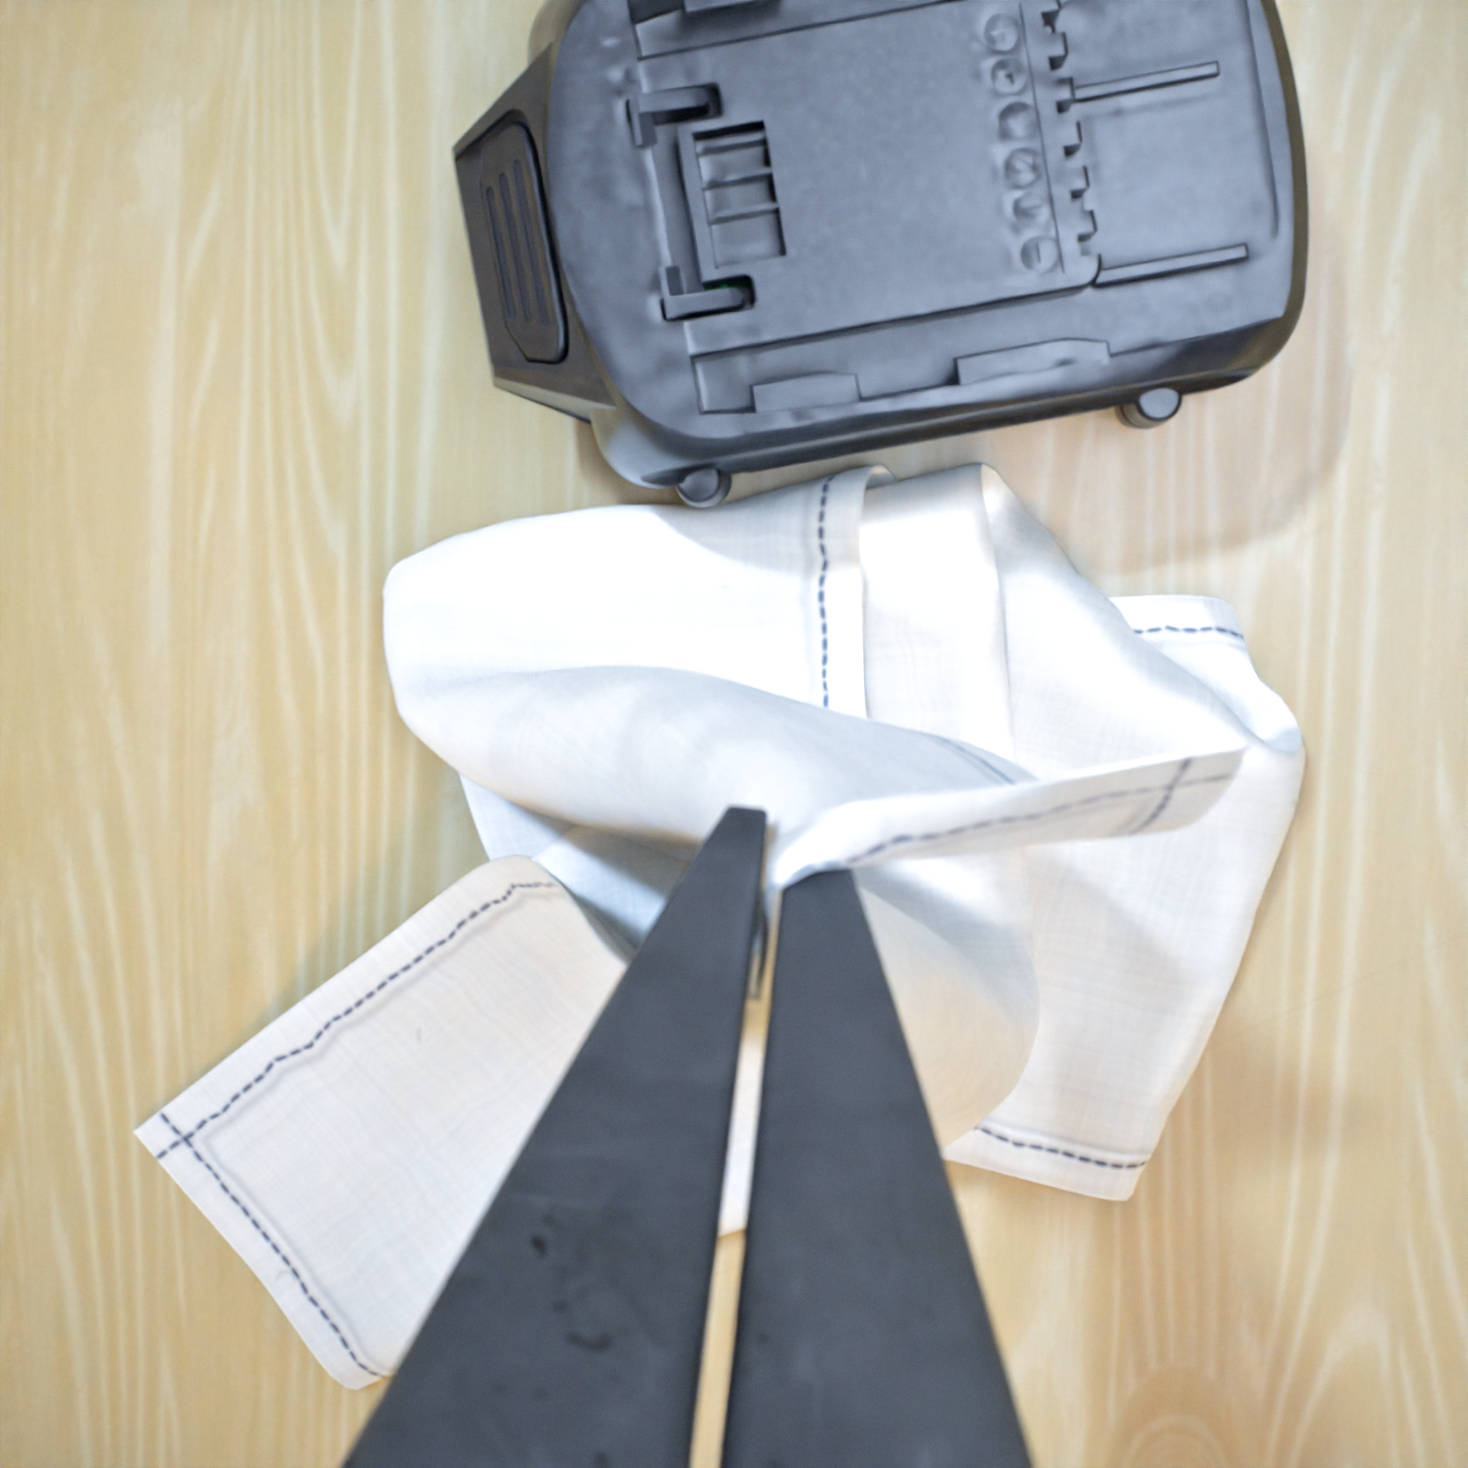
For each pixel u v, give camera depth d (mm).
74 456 424
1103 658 406
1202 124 359
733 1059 212
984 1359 184
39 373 423
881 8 360
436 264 418
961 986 331
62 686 428
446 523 422
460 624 406
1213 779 245
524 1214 193
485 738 359
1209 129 359
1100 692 406
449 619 406
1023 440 417
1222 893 411
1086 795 241
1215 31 358
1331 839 421
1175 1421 431
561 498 421
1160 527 417
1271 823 407
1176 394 376
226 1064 431
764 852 241
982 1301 190
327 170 418
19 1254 438
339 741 427
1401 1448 430
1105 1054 420
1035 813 241
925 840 238
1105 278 359
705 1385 434
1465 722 418
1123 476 417
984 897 416
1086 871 416
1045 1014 423
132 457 424
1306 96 409
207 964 431
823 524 398
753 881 233
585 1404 177
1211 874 410
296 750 427
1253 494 416
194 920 431
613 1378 179
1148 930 416
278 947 430
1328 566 416
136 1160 435
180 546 425
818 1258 191
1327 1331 429
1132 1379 431
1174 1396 431
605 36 349
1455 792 419
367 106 416
